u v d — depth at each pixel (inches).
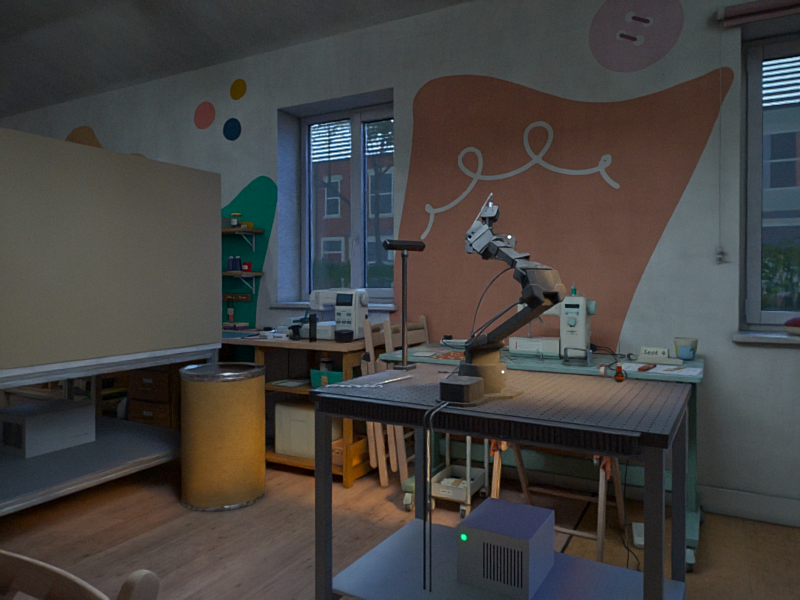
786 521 101.46
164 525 101.78
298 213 164.39
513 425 49.97
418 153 135.75
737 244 104.98
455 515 106.00
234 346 164.60
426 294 135.23
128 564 87.79
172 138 175.72
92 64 181.16
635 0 112.68
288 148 160.35
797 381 100.91
